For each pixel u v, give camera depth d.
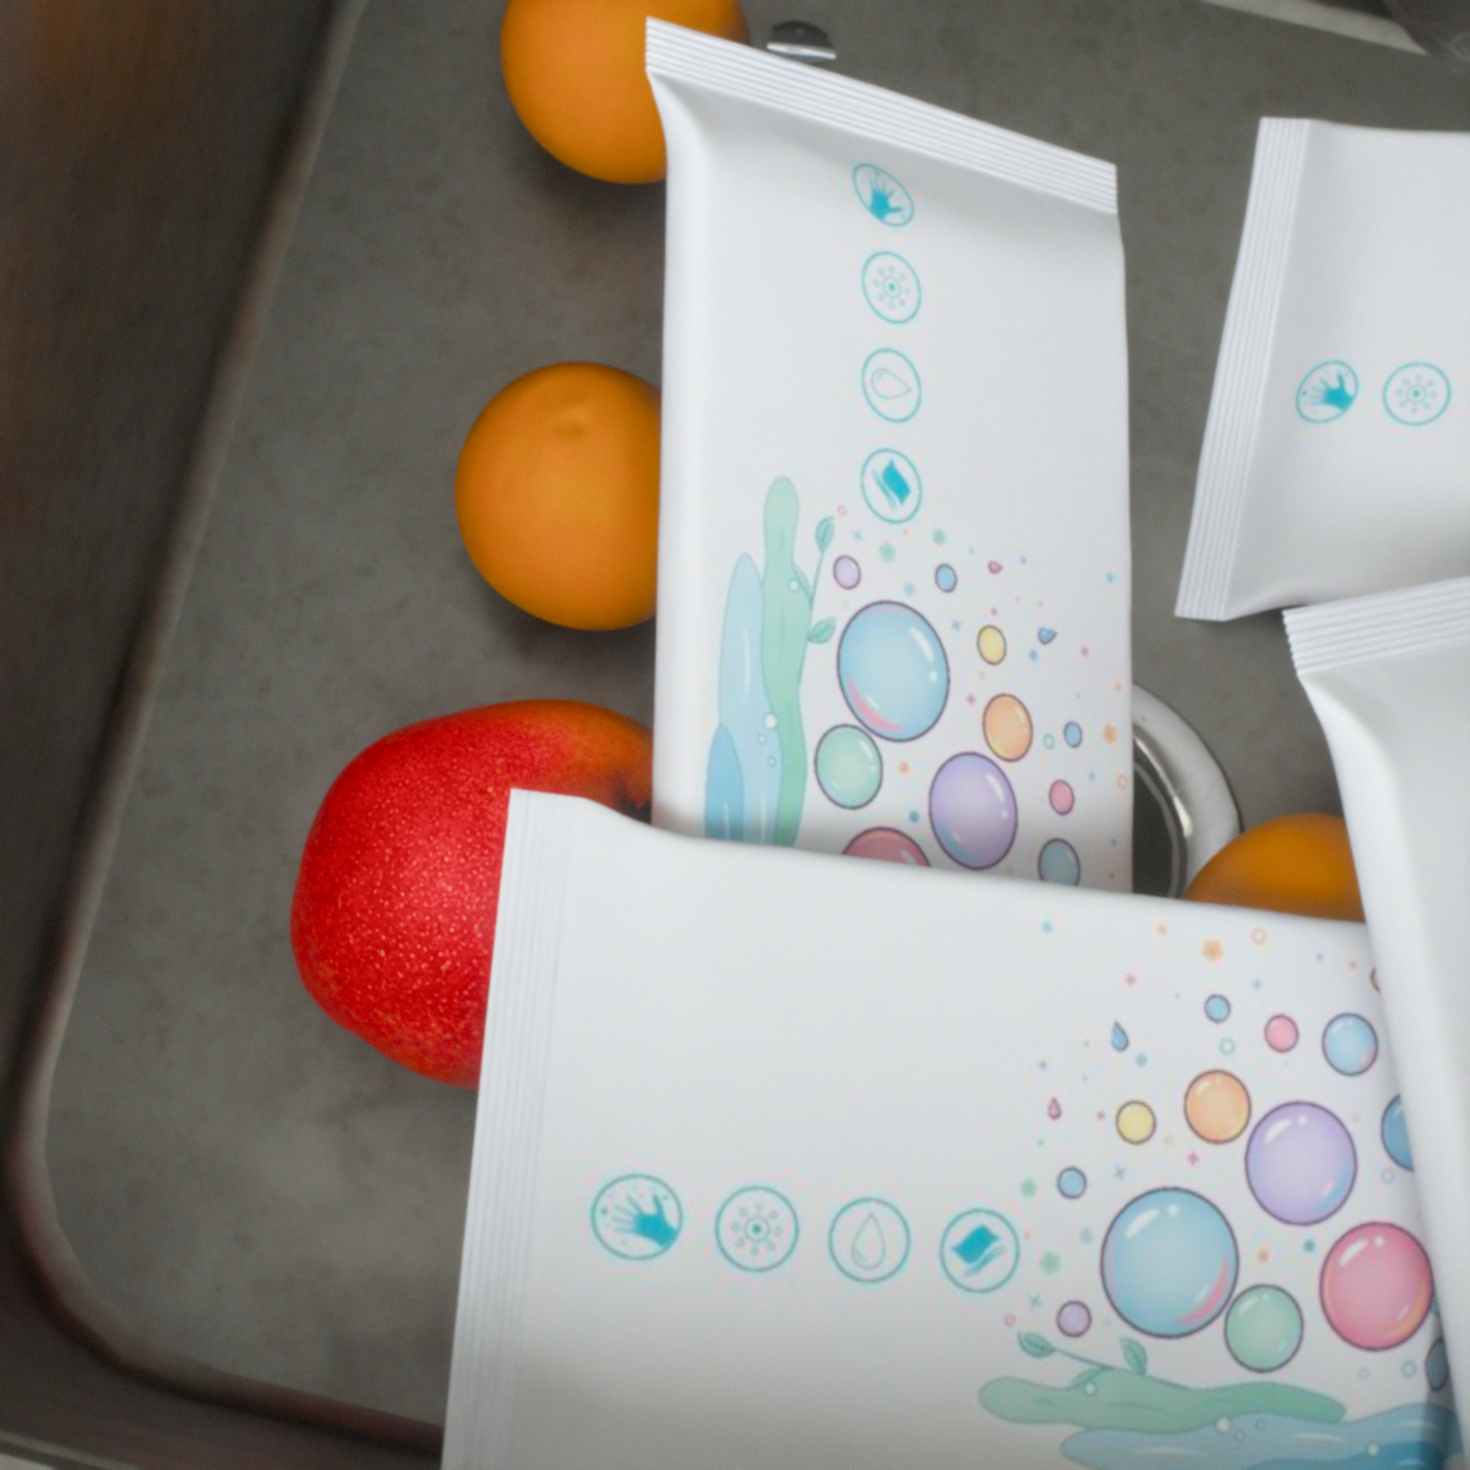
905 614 0.526
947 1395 0.473
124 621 0.575
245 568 0.592
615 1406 0.462
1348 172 0.601
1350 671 0.485
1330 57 0.625
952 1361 0.474
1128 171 0.617
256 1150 0.562
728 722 0.502
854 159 0.544
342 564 0.592
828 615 0.517
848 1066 0.478
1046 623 0.547
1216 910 0.501
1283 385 0.596
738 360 0.515
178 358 0.575
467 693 0.586
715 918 0.478
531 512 0.545
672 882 0.479
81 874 0.573
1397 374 0.579
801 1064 0.476
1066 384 0.559
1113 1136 0.486
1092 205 0.586
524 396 0.552
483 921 0.501
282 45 0.596
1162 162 0.618
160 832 0.578
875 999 0.481
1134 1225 0.484
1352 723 0.475
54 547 0.527
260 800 0.580
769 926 0.480
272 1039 0.567
